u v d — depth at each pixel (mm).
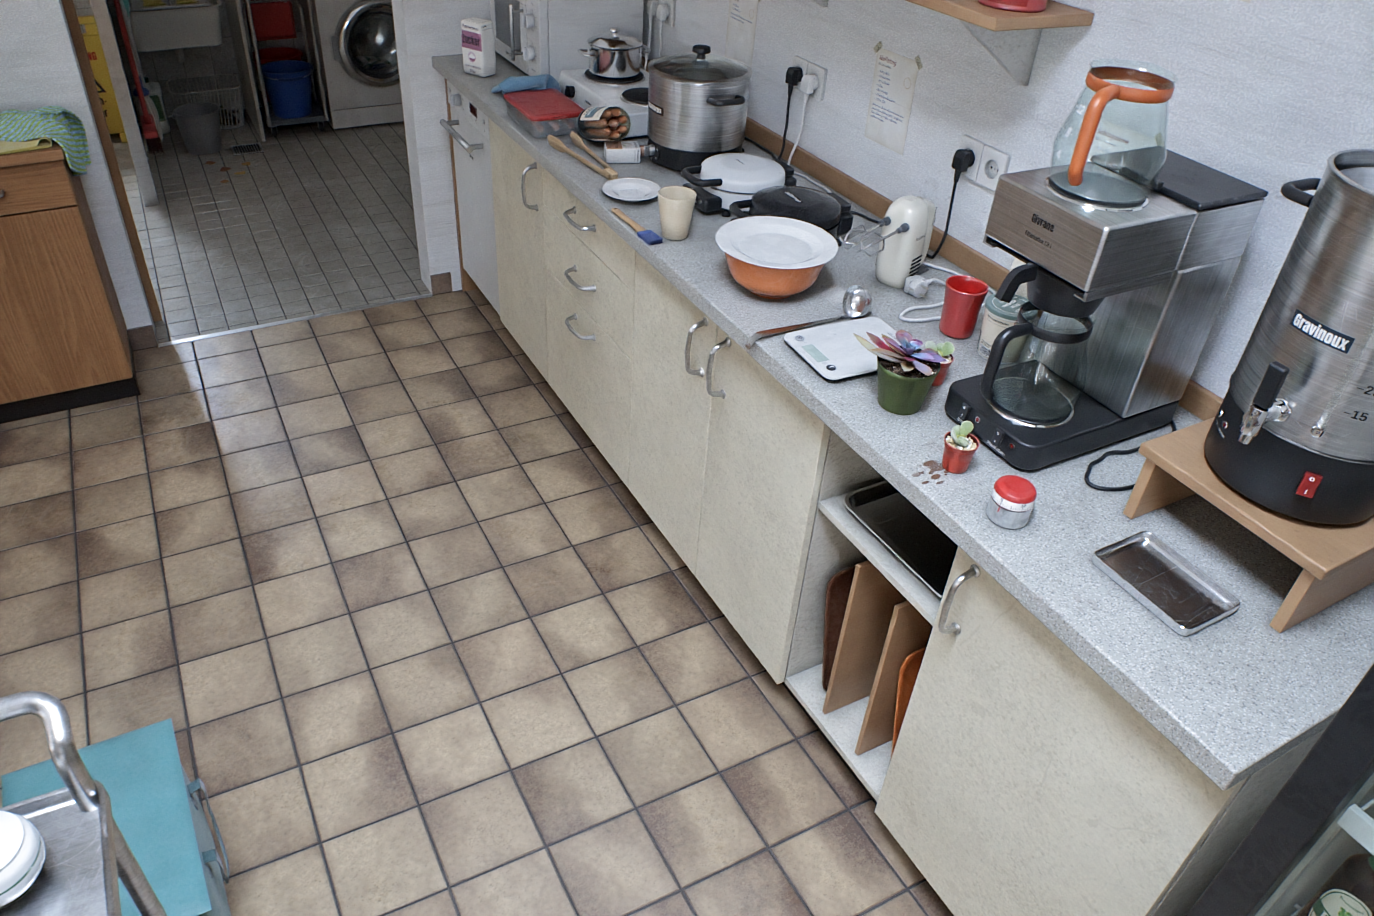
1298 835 990
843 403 1661
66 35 2735
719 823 2003
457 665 2302
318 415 3088
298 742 2100
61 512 2649
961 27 1971
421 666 2293
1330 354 1128
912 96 2148
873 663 2071
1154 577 1344
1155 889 1292
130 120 4091
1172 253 1368
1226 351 1629
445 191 3567
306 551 2584
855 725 2080
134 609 2379
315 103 5309
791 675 2182
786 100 2574
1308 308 1138
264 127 5226
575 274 2665
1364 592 1345
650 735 2172
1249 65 1470
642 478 2597
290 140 5080
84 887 963
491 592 2502
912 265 1996
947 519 1441
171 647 2290
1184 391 1702
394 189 4610
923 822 1775
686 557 2463
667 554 2657
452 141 3452
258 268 3882
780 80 2575
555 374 3035
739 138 2486
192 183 4553
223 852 1753
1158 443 1386
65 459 2836
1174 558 1373
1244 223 1416
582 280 2629
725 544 2238
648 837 1969
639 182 2382
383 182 4673
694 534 2382
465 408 3165
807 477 1841
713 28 2800
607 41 2800
